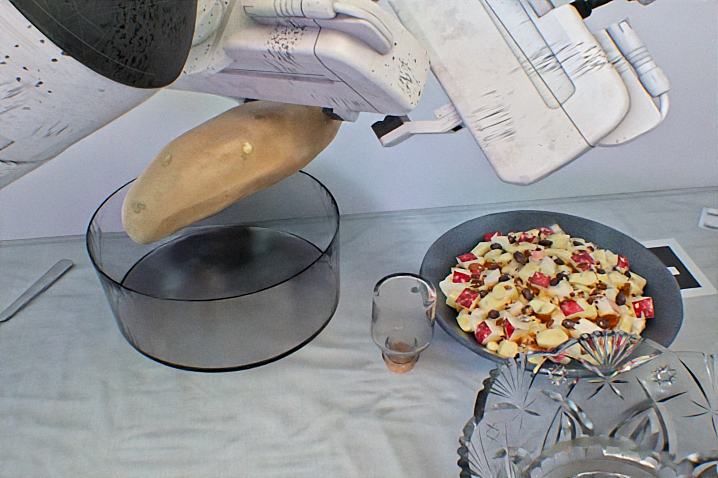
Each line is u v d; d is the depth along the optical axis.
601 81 0.338
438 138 0.794
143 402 0.643
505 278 0.662
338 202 0.842
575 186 0.871
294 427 0.621
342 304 0.739
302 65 0.327
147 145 0.754
